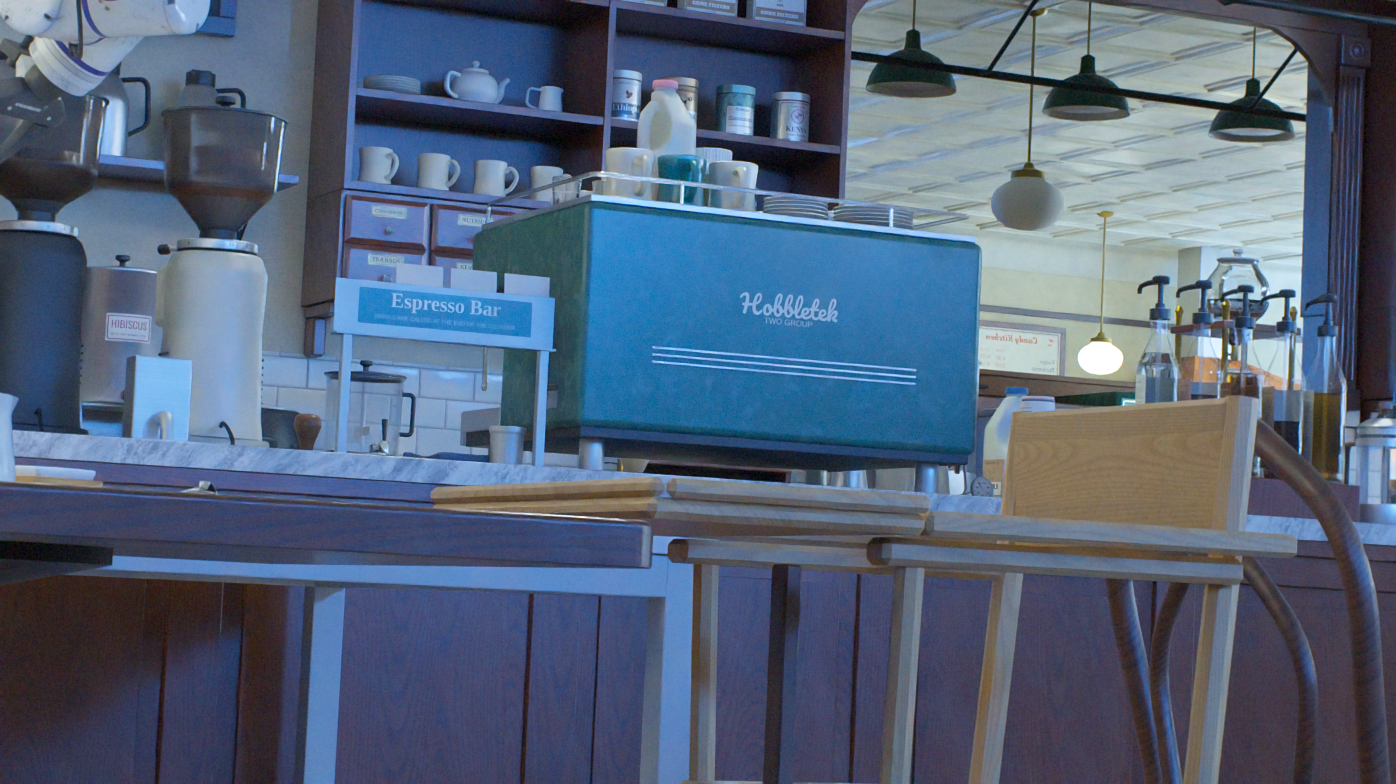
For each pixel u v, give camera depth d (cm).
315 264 752.2
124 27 363.8
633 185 504.6
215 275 482.2
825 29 796.7
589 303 488.9
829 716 493.1
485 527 182.0
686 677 330.7
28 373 468.4
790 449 504.5
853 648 496.3
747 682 487.0
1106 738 515.9
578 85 784.7
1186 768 227.0
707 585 242.1
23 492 169.4
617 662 477.3
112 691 442.3
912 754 500.1
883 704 497.0
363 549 178.4
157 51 748.4
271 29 761.4
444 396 776.6
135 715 443.6
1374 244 896.0
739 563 243.3
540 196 766.5
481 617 467.8
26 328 469.0
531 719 470.1
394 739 460.7
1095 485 244.6
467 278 487.8
